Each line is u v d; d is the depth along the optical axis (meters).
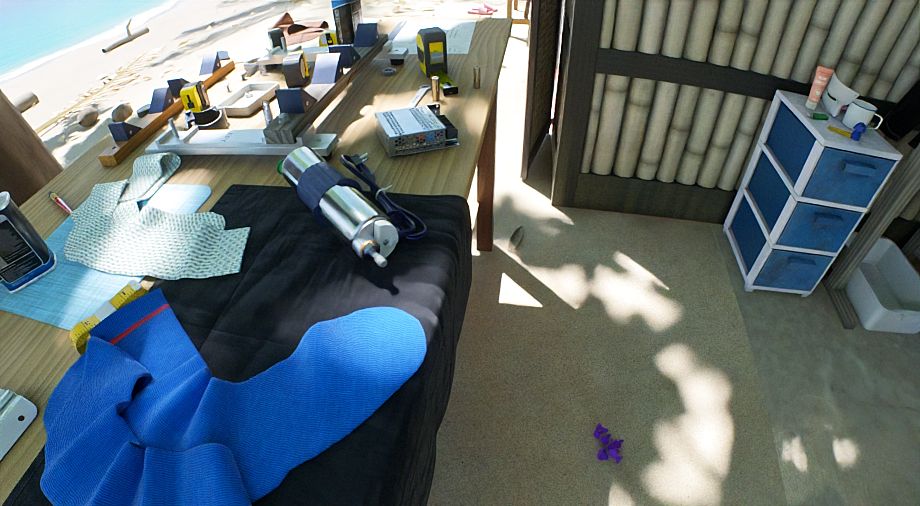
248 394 0.328
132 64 4.489
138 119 0.764
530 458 1.062
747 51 1.204
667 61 1.295
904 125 1.117
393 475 0.287
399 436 0.306
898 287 1.345
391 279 0.420
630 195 1.694
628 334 1.328
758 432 1.053
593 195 1.727
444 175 0.547
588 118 1.512
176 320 0.383
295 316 0.390
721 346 1.274
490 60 0.852
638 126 1.489
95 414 0.298
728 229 1.617
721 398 1.144
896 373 1.127
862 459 0.945
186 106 0.706
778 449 1.007
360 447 0.299
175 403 0.302
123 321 0.371
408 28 1.053
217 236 0.465
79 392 0.311
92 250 0.450
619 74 1.364
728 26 1.165
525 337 1.336
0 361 0.342
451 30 1.024
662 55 1.294
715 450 1.033
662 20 1.216
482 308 1.422
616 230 1.682
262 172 0.571
